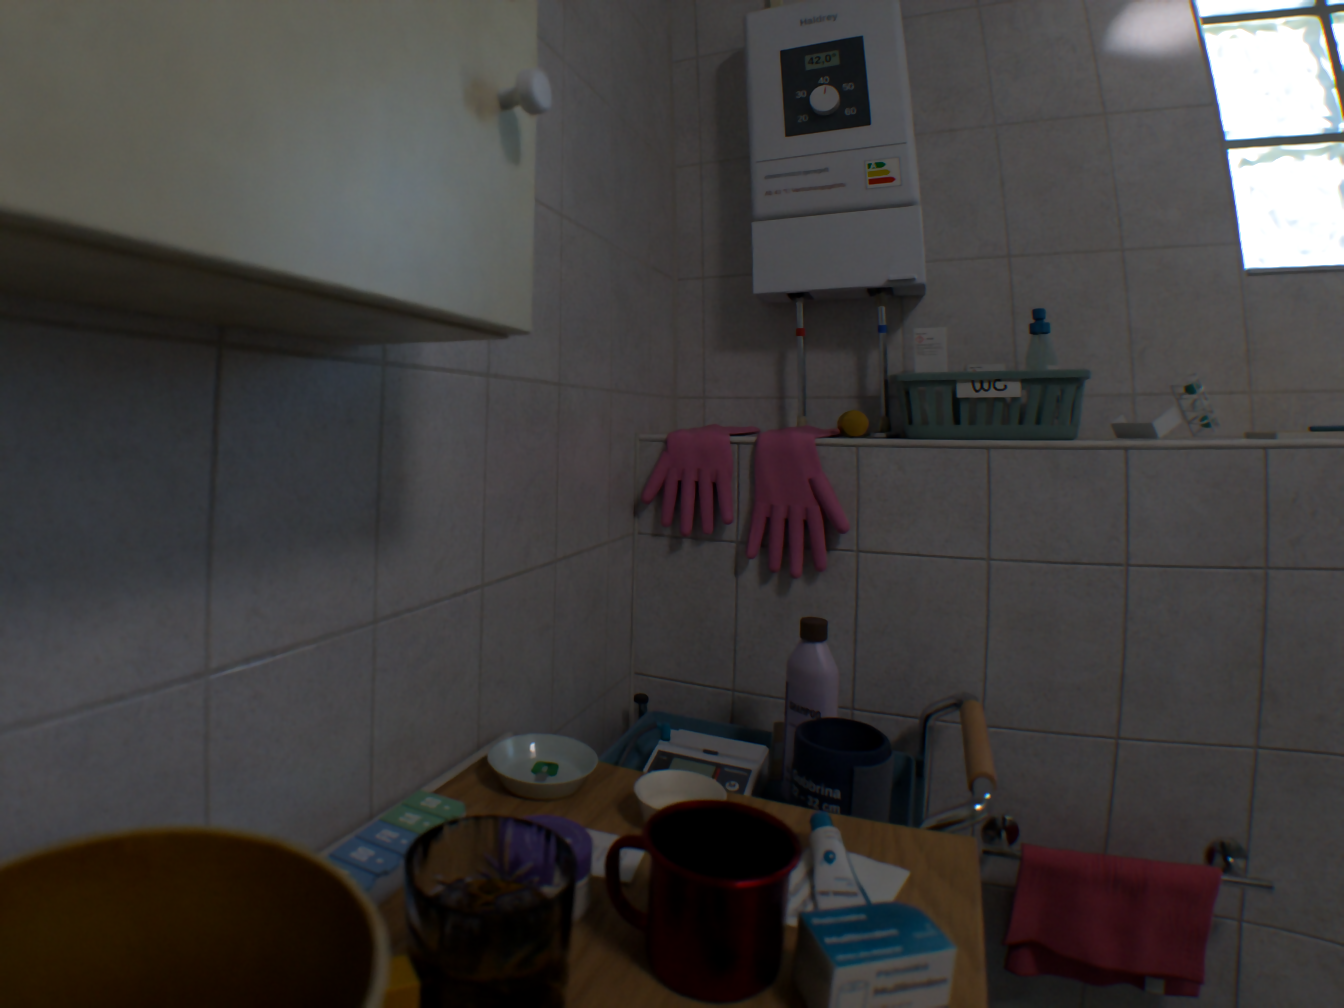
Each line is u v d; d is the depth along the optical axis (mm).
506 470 708
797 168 1024
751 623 904
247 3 265
